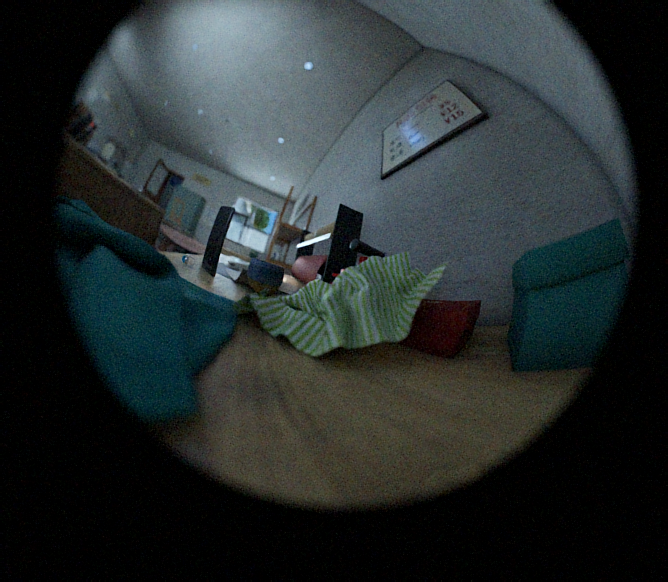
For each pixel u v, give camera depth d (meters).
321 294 0.215
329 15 0.474
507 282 0.131
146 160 1.482
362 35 0.697
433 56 0.514
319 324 0.134
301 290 0.222
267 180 3.728
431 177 0.409
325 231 0.688
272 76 1.199
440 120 0.398
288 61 1.021
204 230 2.961
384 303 0.145
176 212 2.194
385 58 0.918
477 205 0.250
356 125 1.502
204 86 0.992
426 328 0.119
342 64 1.074
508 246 0.155
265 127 2.061
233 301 0.143
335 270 0.502
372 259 0.236
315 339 0.116
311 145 2.393
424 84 0.561
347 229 0.574
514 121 0.141
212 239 0.240
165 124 1.318
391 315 0.134
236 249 3.414
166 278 0.057
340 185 1.164
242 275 0.269
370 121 1.130
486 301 0.156
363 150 1.011
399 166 0.555
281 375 0.052
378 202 0.628
